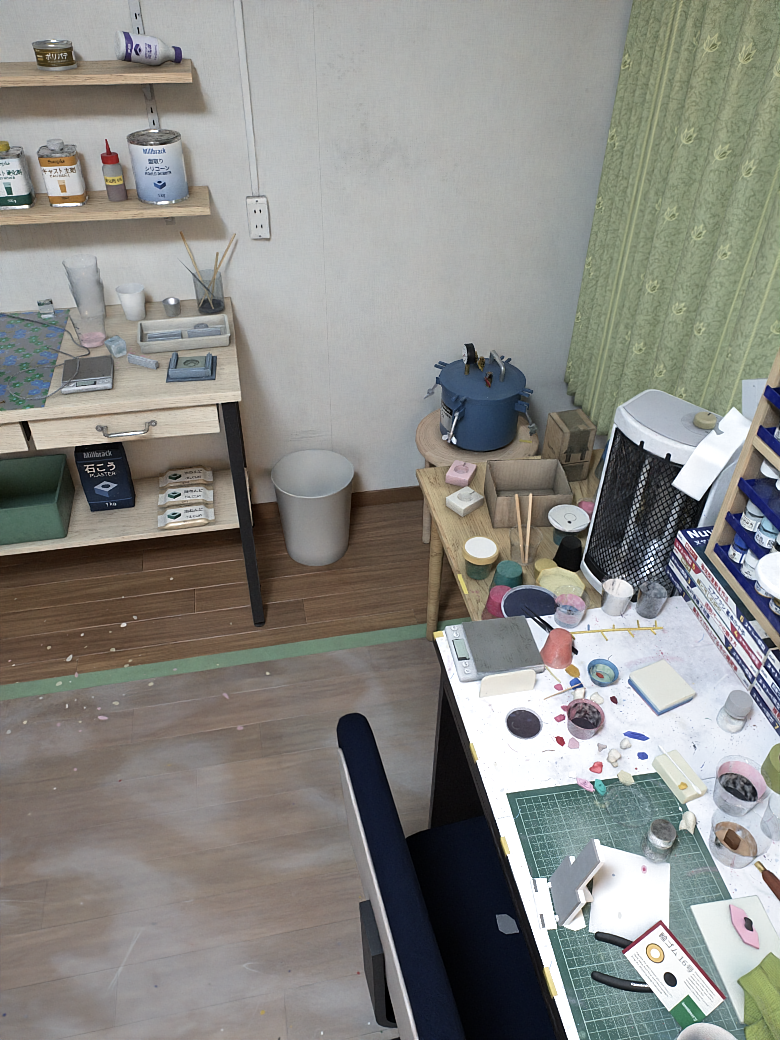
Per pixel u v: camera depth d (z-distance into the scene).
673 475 1.339
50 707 1.915
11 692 1.948
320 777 1.776
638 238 1.841
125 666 2.016
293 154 1.834
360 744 0.938
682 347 1.760
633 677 1.097
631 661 1.149
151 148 1.639
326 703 1.937
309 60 1.719
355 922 1.530
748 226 1.481
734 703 1.024
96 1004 1.412
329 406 2.290
